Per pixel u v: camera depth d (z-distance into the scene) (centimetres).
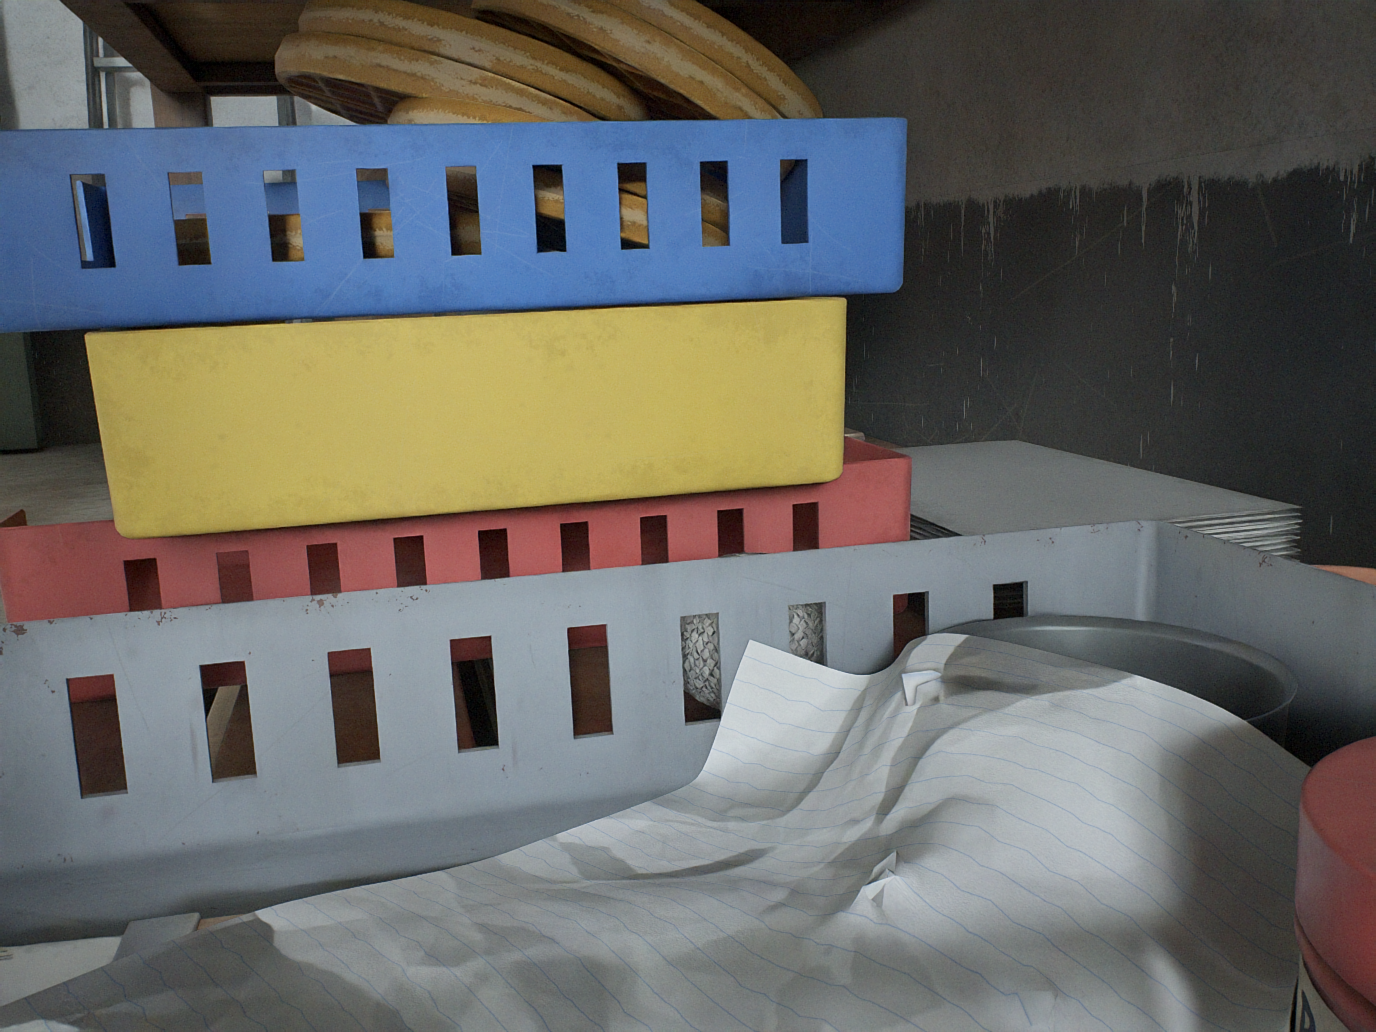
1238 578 36.9
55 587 48.4
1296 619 34.6
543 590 36.7
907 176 132.8
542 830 35.7
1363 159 71.8
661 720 38.1
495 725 85.2
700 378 48.1
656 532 76.1
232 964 27.3
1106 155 96.8
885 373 142.9
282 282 48.8
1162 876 26.2
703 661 43.5
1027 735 29.5
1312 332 76.8
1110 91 95.6
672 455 48.4
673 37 56.0
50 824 34.5
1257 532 60.5
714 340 47.9
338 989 26.2
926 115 127.1
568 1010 26.0
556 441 47.2
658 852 33.9
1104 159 97.1
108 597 49.0
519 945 27.7
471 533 51.9
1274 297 79.8
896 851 27.0
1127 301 95.6
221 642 34.9
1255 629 36.3
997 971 24.6
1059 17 101.7
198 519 44.5
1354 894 18.3
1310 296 76.8
